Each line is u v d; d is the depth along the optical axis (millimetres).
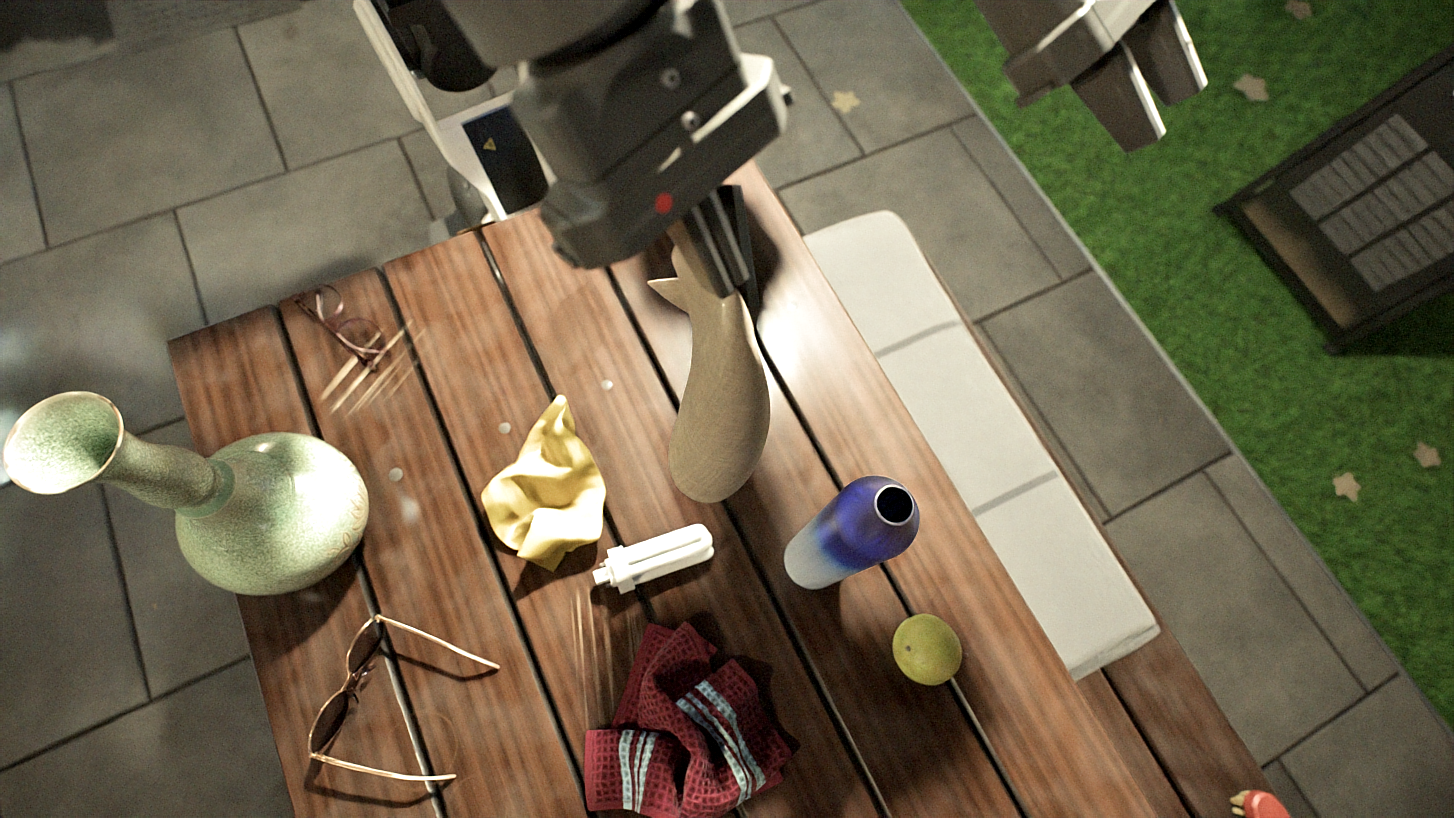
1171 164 1930
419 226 1703
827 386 793
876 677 689
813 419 778
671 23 228
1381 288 1596
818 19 2025
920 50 2009
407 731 646
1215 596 1514
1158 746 976
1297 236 1715
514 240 832
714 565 716
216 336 767
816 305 828
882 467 764
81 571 1383
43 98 1759
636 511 730
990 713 684
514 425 753
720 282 319
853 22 2029
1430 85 1392
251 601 676
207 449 723
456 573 697
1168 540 1551
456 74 803
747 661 686
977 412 1116
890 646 700
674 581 708
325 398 751
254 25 1884
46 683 1312
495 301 803
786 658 689
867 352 811
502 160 892
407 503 718
